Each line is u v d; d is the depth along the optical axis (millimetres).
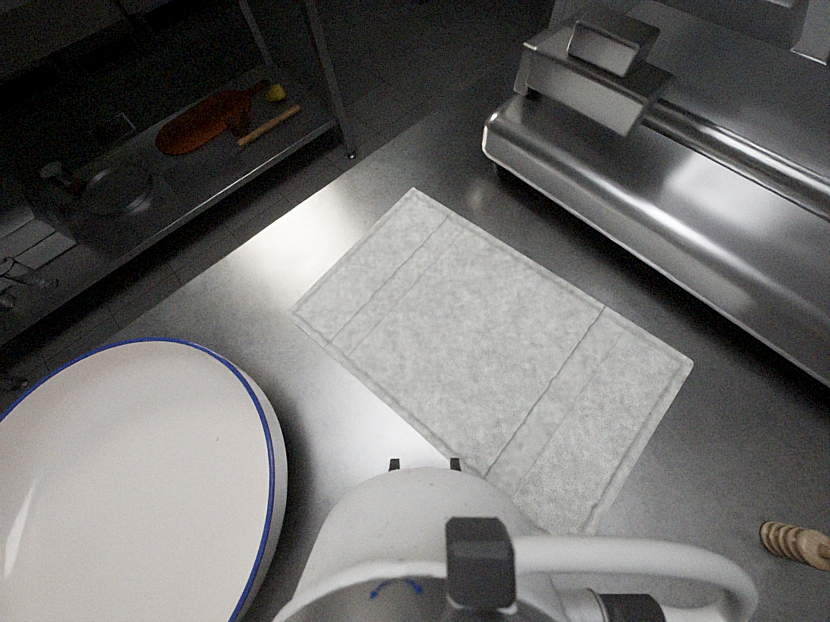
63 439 240
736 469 215
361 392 254
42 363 1271
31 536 218
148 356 247
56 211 1277
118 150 1434
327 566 81
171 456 237
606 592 195
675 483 215
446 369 253
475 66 1789
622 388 238
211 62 2001
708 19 239
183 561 209
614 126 236
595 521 208
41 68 2134
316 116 1420
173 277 1385
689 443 223
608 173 242
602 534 207
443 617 51
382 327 271
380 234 308
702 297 235
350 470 233
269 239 320
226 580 201
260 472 224
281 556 215
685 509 209
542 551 56
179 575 206
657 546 57
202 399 248
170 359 252
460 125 362
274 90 1423
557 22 1570
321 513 223
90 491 230
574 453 224
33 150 1799
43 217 1155
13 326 1112
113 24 1893
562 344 255
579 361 248
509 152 283
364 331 271
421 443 236
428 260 294
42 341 1310
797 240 209
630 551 56
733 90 267
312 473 234
